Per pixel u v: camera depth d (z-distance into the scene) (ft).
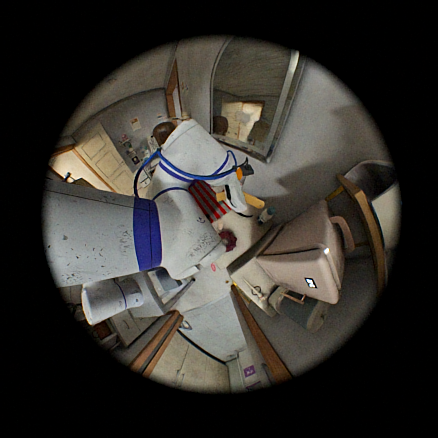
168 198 0.322
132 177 3.727
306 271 0.222
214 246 0.285
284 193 1.044
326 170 0.293
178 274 0.194
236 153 1.396
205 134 0.313
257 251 1.059
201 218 0.352
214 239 0.308
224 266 1.034
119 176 2.609
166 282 1.669
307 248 0.288
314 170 0.435
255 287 0.712
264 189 1.393
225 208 1.458
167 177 0.382
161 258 0.183
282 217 1.304
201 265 0.243
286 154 0.651
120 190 3.327
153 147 3.360
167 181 0.384
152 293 0.627
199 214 0.363
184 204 0.340
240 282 0.769
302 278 0.252
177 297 1.071
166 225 0.213
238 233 1.277
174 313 1.351
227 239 1.227
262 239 1.473
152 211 0.185
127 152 2.132
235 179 0.741
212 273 2.841
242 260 1.174
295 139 0.410
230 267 1.220
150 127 2.138
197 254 0.232
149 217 0.167
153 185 0.372
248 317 0.655
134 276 0.657
